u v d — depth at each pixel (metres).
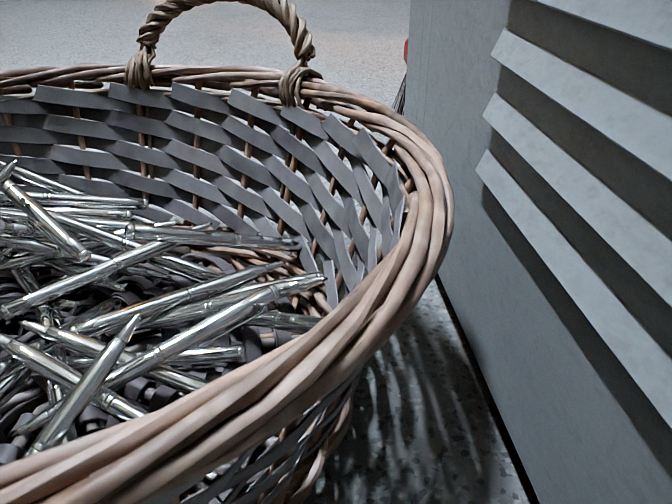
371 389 0.338
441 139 0.372
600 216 0.178
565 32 0.202
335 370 0.151
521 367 0.257
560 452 0.222
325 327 0.156
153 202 0.448
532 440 0.249
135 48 1.168
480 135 0.296
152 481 0.122
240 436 0.132
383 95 0.865
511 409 0.272
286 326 0.289
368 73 0.980
